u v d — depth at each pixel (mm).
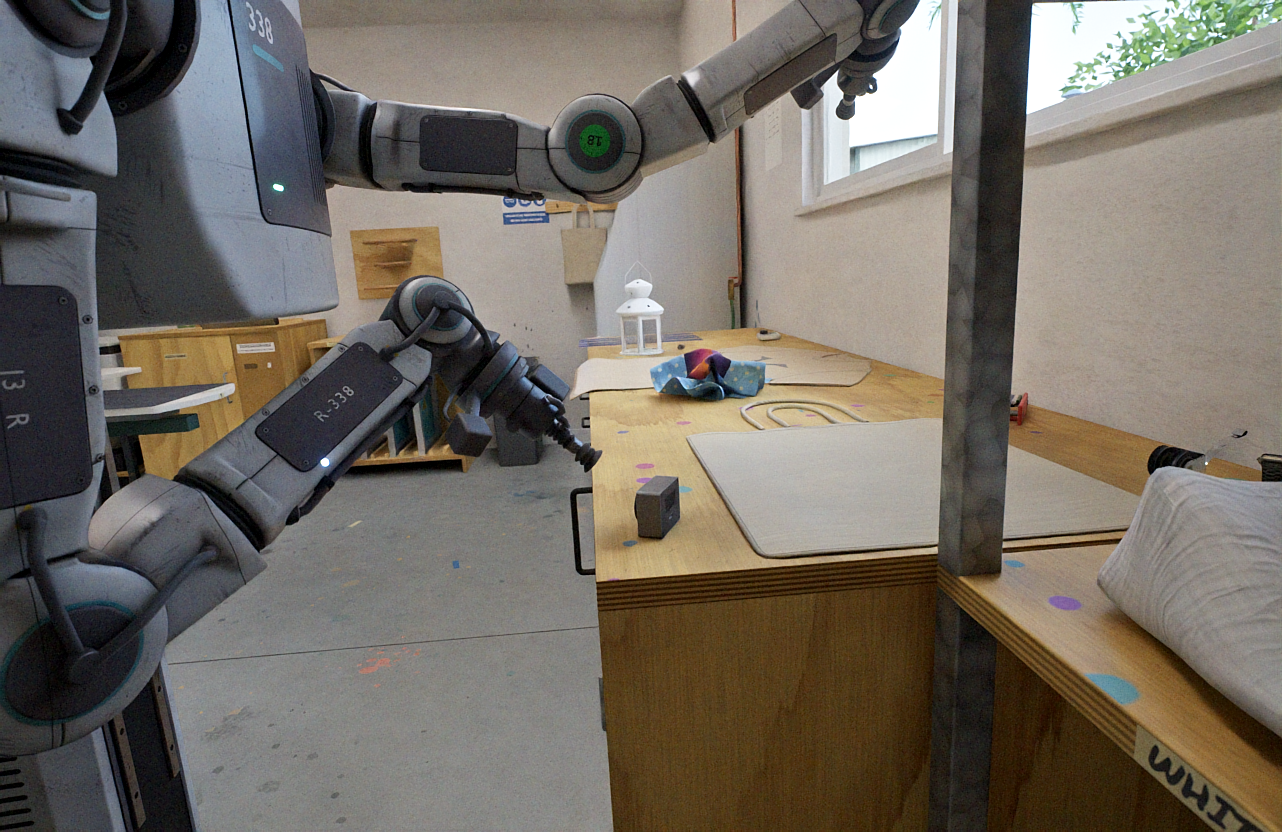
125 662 347
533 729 1739
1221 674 288
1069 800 593
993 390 430
